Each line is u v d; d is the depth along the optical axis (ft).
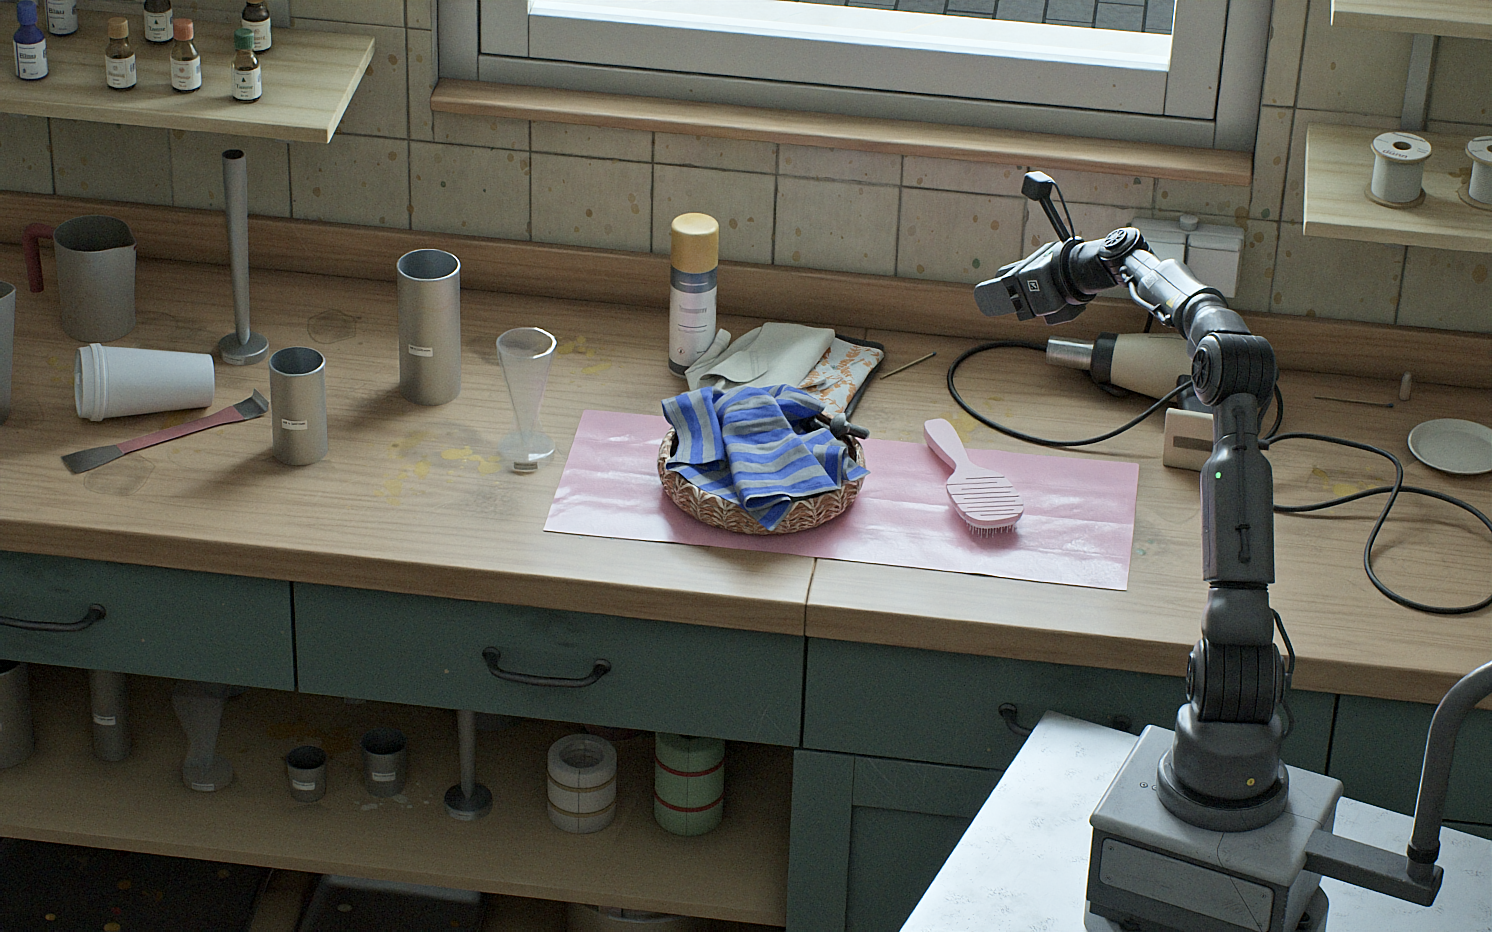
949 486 13.576
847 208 14.523
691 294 14.142
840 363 14.349
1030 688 13.238
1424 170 13.642
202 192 14.914
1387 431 14.177
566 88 14.525
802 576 13.223
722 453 13.490
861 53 14.262
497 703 13.627
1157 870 11.586
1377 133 13.884
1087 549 13.414
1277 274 14.407
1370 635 13.016
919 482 13.760
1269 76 13.950
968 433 14.076
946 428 13.918
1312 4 13.766
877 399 14.267
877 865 13.817
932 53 14.218
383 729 14.676
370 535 13.365
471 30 14.446
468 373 14.341
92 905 15.567
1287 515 13.656
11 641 13.800
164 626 13.656
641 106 14.408
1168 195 14.287
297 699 15.196
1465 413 14.306
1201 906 11.581
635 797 14.708
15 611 13.719
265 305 14.737
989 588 13.194
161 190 14.938
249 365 14.343
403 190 14.772
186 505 13.496
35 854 15.844
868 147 14.250
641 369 14.405
